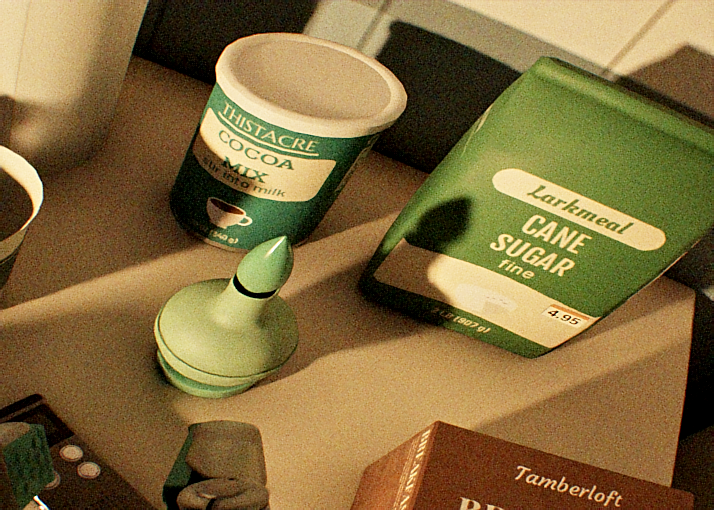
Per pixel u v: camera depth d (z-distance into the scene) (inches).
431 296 16.83
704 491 22.16
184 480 4.50
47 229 15.80
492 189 14.08
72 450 12.16
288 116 13.52
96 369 13.99
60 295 14.82
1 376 13.14
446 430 12.26
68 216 16.25
